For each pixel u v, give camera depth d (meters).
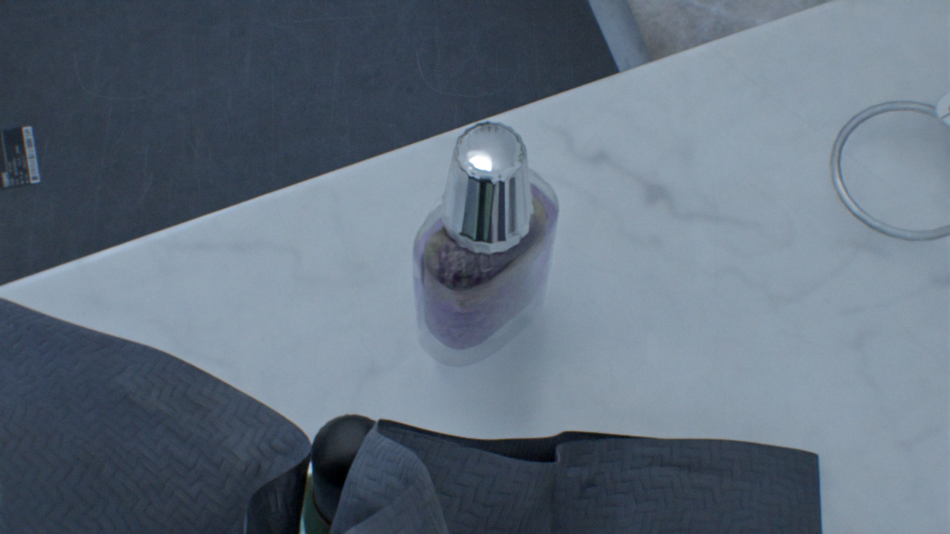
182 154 1.316
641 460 0.539
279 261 0.584
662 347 0.575
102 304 0.577
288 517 0.474
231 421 0.506
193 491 0.496
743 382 0.571
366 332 0.575
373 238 0.588
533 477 0.489
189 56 1.348
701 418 0.566
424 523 0.425
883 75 0.615
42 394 0.493
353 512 0.457
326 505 0.487
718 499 0.540
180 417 0.504
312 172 1.312
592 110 0.608
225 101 1.334
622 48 1.359
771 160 0.602
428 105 1.336
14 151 1.314
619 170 0.599
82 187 1.304
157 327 0.574
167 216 1.296
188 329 0.574
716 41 0.620
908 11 0.626
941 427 0.566
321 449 0.473
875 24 0.623
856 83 0.614
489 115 1.334
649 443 0.539
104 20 1.359
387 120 1.330
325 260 0.584
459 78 1.345
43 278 0.580
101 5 1.364
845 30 0.622
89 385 0.502
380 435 0.458
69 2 1.365
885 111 0.601
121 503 0.487
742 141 0.604
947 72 0.616
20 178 1.305
